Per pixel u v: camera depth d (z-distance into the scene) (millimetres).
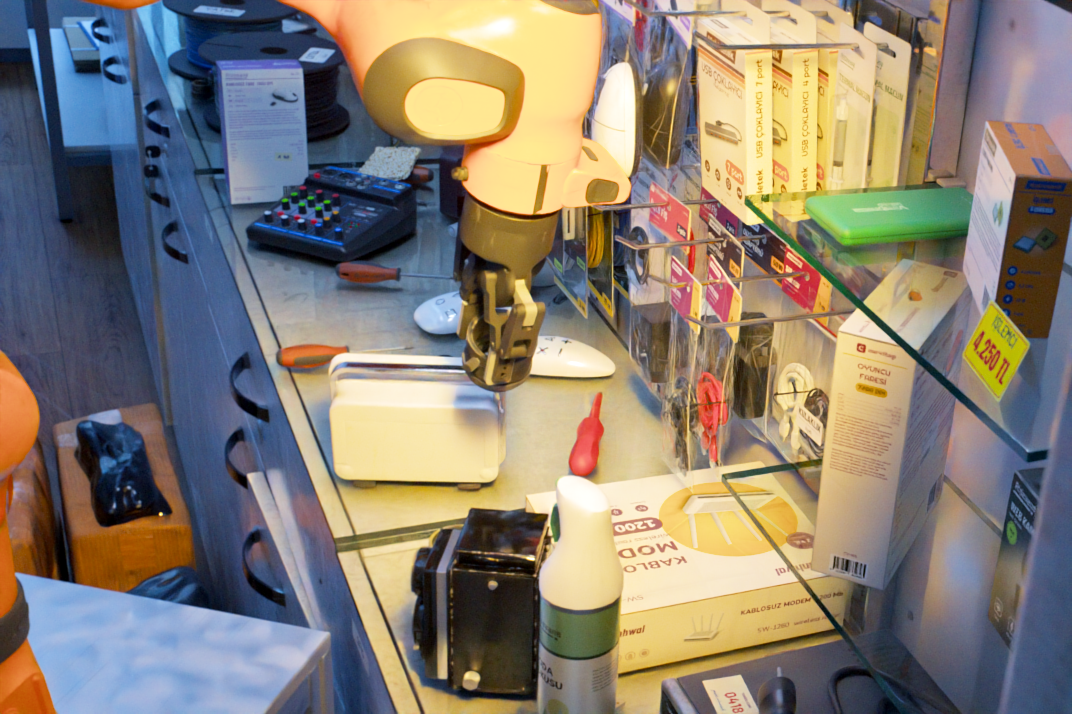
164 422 3448
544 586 1081
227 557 2563
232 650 1378
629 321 1979
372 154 2246
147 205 3137
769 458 1642
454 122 1132
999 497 1247
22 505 2437
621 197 1280
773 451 1630
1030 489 1052
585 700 1116
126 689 1315
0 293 3881
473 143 1203
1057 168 959
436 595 1239
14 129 4851
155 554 2549
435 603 1242
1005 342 917
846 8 1322
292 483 1688
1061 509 392
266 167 2097
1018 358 900
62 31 5102
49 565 2513
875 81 1264
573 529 1061
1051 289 976
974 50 1199
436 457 1526
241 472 1982
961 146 1233
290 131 2091
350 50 1139
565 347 1787
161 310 3229
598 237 1787
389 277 1931
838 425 1096
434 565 1235
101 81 4728
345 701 1514
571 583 1071
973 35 1190
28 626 1200
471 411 1500
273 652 1383
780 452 1560
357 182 2087
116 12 3145
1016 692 422
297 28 2801
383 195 2061
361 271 1918
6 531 1157
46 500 2571
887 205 1129
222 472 2409
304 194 2056
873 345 1062
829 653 1298
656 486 1483
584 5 1157
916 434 1117
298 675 1366
